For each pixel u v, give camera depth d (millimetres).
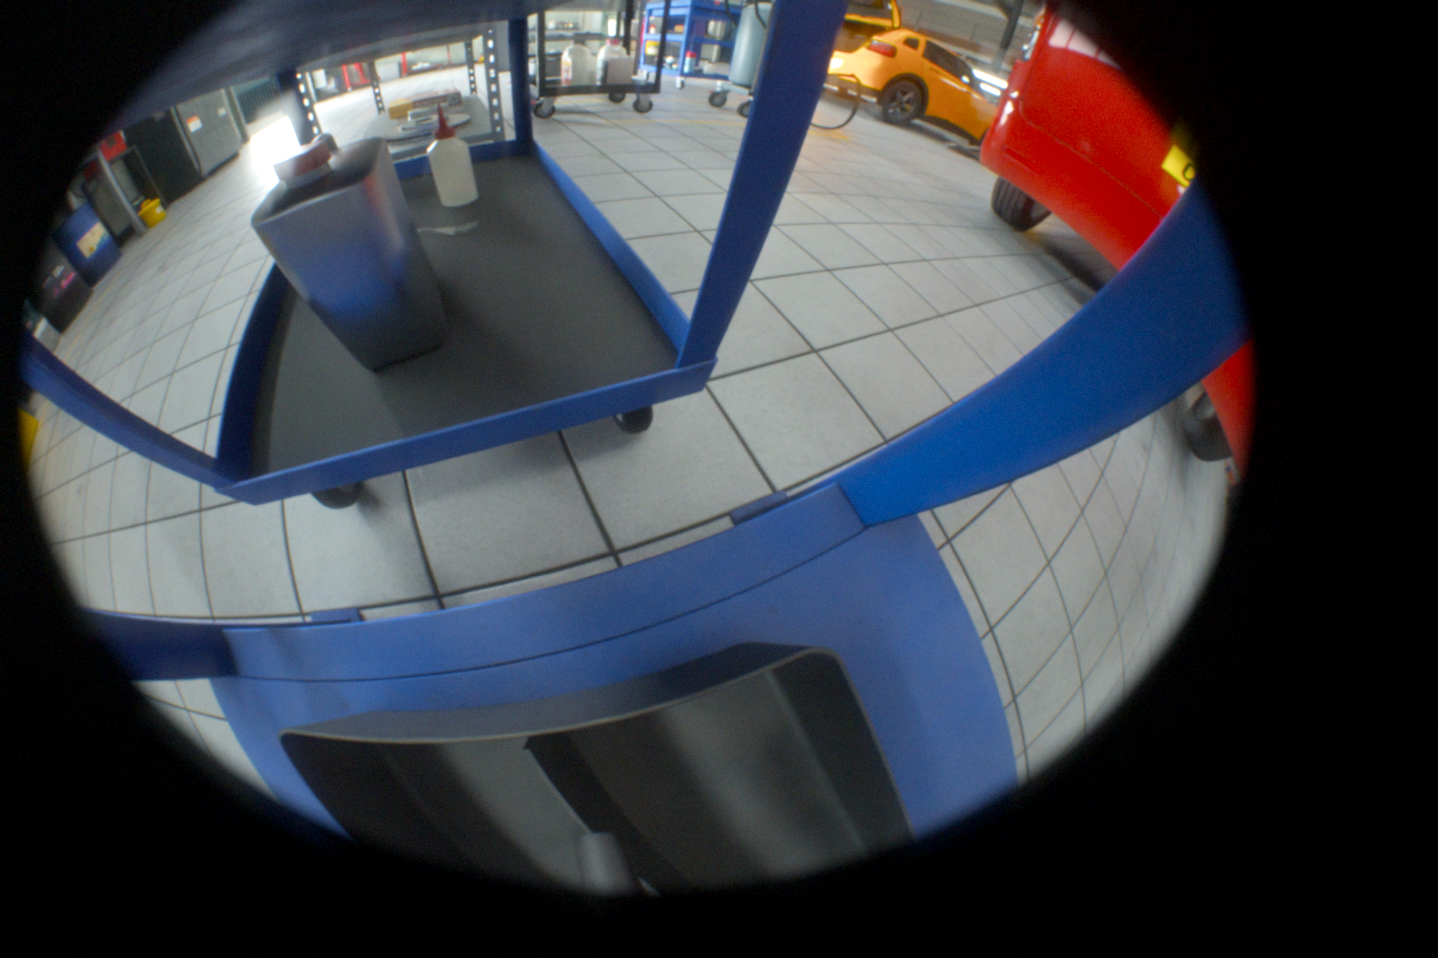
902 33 1670
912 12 4263
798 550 204
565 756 102
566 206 517
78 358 412
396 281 253
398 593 320
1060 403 87
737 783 104
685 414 482
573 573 359
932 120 2730
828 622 176
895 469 181
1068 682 186
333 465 232
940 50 1824
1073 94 314
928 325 635
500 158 651
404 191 560
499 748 115
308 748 59
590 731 129
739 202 160
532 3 211
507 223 483
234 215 868
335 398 304
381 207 200
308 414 291
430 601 321
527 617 173
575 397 274
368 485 391
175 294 593
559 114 1379
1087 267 1289
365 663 138
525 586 345
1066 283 980
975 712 113
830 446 466
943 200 1197
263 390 300
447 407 309
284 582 296
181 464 151
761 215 172
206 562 275
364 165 181
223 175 1395
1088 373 73
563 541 379
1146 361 50
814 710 120
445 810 72
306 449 270
